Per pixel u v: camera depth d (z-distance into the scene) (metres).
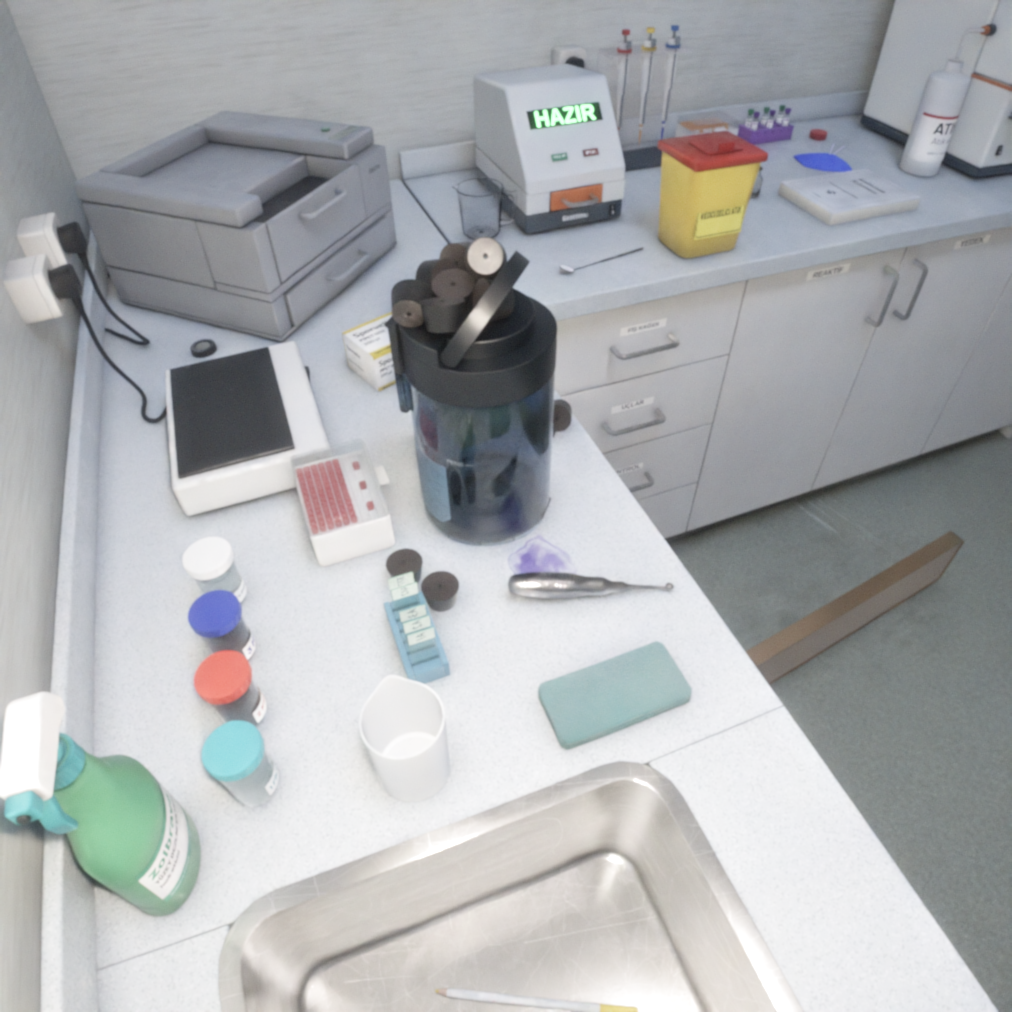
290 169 1.177
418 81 1.484
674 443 1.622
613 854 0.764
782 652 1.573
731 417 1.635
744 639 1.776
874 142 1.745
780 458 1.825
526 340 0.677
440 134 1.578
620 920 0.719
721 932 0.566
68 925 0.503
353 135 1.176
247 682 0.624
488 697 0.688
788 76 1.782
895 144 1.737
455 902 0.707
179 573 0.802
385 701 0.613
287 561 0.812
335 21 1.351
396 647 0.729
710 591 1.883
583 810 0.651
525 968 0.690
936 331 1.704
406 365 0.695
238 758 0.569
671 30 1.598
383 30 1.393
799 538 2.006
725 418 1.629
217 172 1.156
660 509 1.780
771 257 1.308
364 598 0.774
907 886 0.557
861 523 2.042
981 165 1.544
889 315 1.595
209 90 1.353
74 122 1.302
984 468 2.195
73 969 0.489
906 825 1.442
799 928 0.539
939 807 1.465
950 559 1.825
